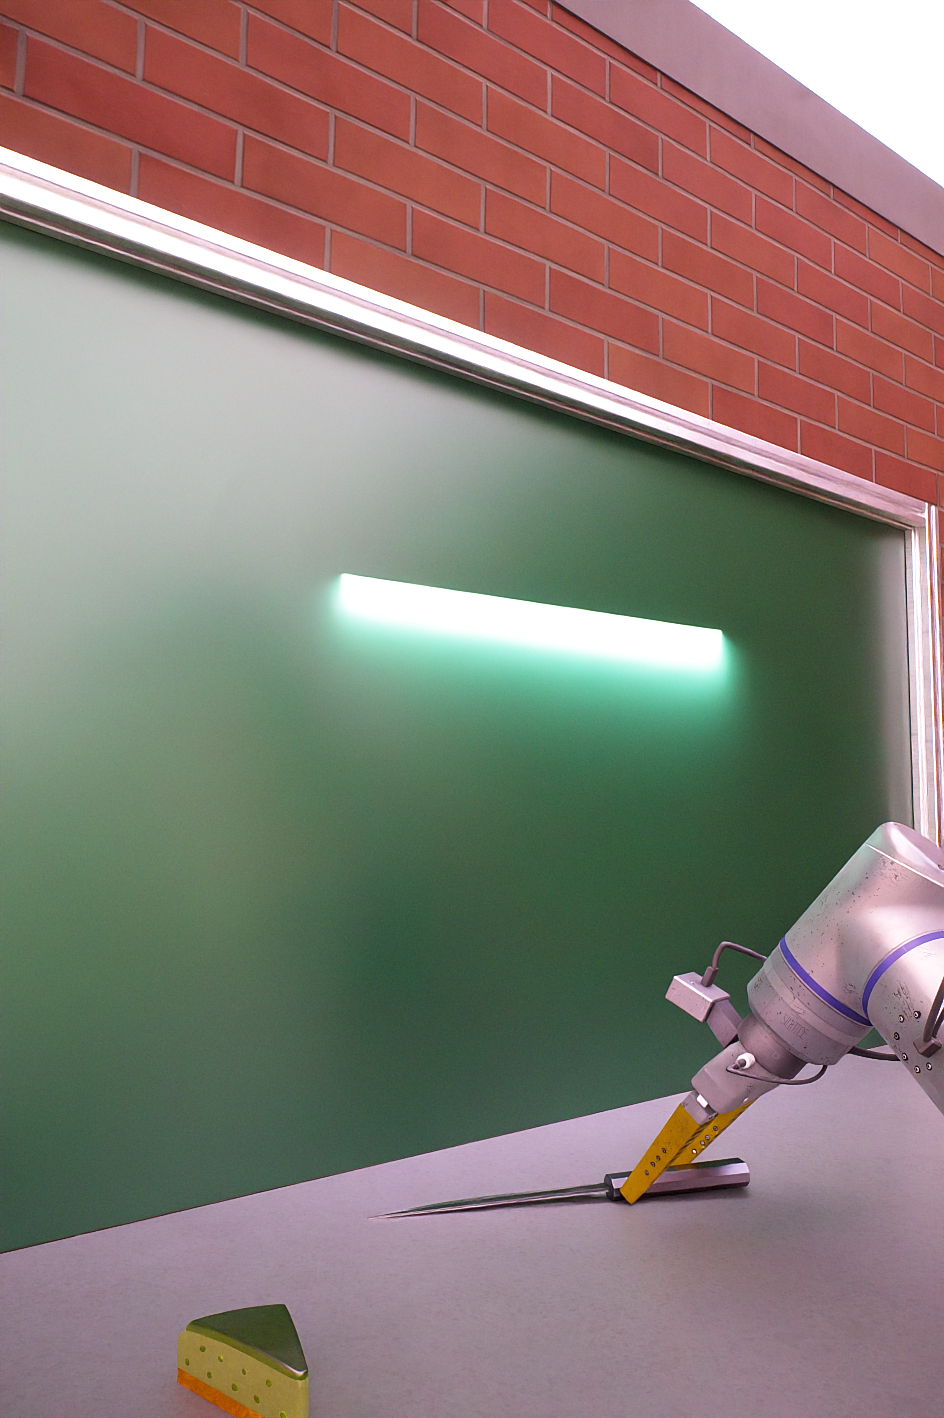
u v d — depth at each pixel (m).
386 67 1.307
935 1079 0.710
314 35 1.244
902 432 2.014
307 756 0.994
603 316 1.518
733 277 1.718
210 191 1.144
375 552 1.061
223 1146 0.913
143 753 0.894
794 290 1.824
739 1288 0.752
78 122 1.059
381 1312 0.709
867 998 0.780
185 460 0.939
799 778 1.493
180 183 1.123
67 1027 0.838
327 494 1.030
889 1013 0.755
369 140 1.282
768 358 1.761
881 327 1.995
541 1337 0.678
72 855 0.851
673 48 1.660
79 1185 0.835
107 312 0.903
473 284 1.369
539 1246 0.821
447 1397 0.606
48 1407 0.591
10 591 0.836
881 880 0.801
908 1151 1.070
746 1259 0.802
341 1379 0.624
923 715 1.689
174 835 0.906
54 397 0.869
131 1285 0.744
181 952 0.902
